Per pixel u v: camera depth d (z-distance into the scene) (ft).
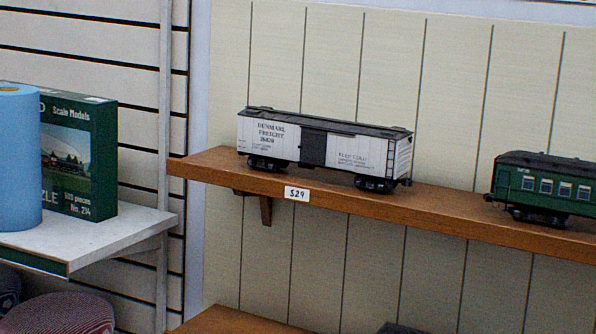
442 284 4.309
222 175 4.174
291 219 4.657
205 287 5.042
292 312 4.783
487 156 4.059
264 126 4.164
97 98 4.693
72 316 4.996
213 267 4.983
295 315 4.777
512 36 3.886
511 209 3.692
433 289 4.339
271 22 4.462
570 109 3.831
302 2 4.353
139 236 4.657
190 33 4.754
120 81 5.015
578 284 3.979
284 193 4.026
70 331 4.813
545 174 3.566
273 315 4.849
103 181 4.705
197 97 4.833
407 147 3.992
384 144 3.891
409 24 4.107
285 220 4.677
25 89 4.487
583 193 3.503
